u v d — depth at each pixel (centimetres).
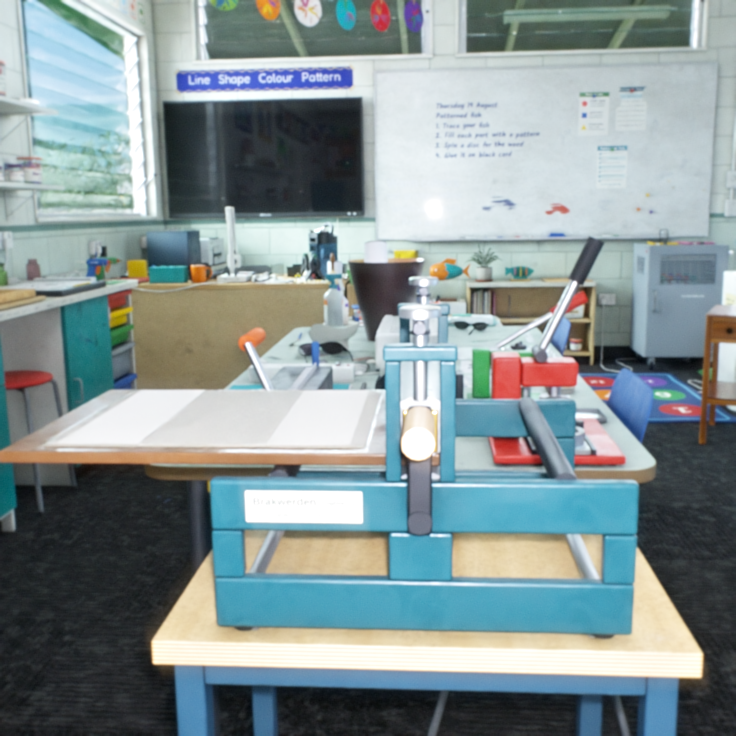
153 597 250.7
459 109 611.2
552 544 104.8
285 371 179.3
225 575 82.2
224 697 198.4
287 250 639.6
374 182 626.0
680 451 393.4
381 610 81.7
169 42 618.2
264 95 620.3
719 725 185.2
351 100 609.3
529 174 616.0
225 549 81.7
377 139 619.1
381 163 621.9
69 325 347.7
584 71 600.7
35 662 215.2
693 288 572.4
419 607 81.3
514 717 189.1
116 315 400.5
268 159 621.0
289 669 83.6
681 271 613.0
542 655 79.9
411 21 580.5
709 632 225.7
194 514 155.8
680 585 254.0
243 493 80.5
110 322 399.4
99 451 84.3
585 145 609.6
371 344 279.5
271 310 466.6
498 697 196.9
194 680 84.5
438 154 617.9
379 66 611.0
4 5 402.9
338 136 614.5
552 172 614.6
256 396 107.2
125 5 561.4
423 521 75.4
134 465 383.1
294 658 81.7
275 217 635.8
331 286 326.0
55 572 269.3
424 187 622.9
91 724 188.6
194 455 83.4
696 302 573.9
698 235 615.2
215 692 163.2
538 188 617.3
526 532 79.3
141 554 282.6
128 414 98.5
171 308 470.3
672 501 326.6
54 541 294.9
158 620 236.5
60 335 344.3
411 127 615.8
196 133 621.2
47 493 346.1
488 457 149.9
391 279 275.6
